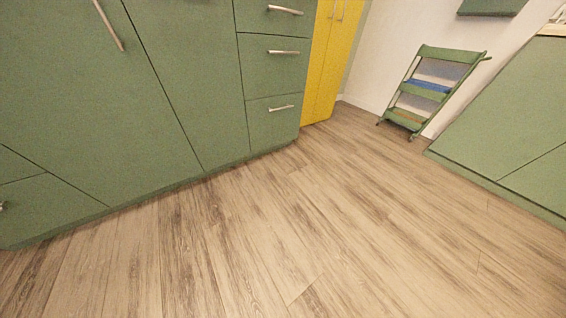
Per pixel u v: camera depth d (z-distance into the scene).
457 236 0.624
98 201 0.513
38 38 0.248
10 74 0.251
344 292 0.469
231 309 0.424
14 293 0.388
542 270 0.507
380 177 0.916
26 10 0.222
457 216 0.708
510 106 0.657
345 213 0.710
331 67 1.084
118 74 0.353
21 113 0.288
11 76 0.253
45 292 0.401
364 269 0.524
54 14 0.243
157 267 0.492
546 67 0.531
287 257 0.552
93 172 0.449
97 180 0.471
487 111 0.733
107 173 0.478
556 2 0.627
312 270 0.520
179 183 0.764
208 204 0.711
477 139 0.806
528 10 0.705
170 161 0.599
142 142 0.490
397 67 1.408
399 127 1.538
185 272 0.490
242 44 0.484
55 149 0.360
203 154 0.678
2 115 0.272
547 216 0.681
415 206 0.752
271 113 0.764
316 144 1.168
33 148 0.331
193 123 0.561
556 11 0.626
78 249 0.506
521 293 0.451
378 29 1.407
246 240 0.593
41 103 0.299
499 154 0.746
